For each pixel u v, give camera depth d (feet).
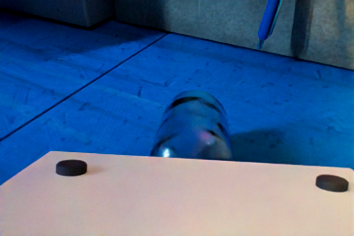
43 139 0.882
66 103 1.005
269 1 1.009
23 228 0.172
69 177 0.243
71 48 1.286
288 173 0.276
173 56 1.206
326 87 1.017
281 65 1.128
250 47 1.208
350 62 1.064
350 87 1.013
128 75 1.116
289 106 0.951
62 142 0.870
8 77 1.136
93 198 0.211
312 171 0.284
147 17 1.368
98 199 0.210
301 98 0.979
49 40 1.349
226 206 0.210
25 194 0.212
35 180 0.234
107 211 0.195
